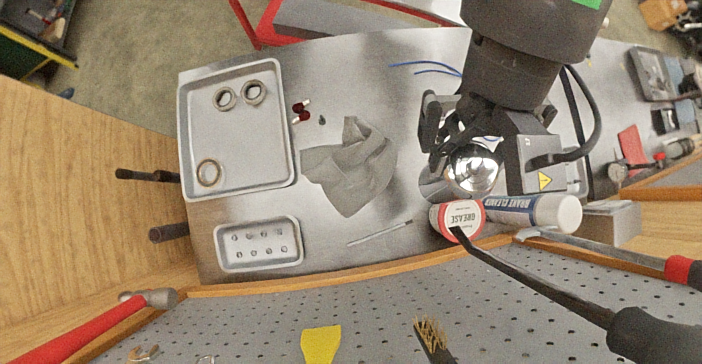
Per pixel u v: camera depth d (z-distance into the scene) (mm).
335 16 1179
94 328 164
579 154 99
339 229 534
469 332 191
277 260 522
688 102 554
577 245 195
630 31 1557
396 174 542
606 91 561
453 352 170
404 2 748
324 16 1179
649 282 133
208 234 532
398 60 560
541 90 140
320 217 535
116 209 639
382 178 495
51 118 413
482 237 532
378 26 1175
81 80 1503
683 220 216
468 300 250
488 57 145
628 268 168
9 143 292
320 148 544
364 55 561
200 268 527
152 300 251
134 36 1523
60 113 443
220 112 550
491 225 533
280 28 1214
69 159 473
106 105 1483
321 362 130
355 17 1179
